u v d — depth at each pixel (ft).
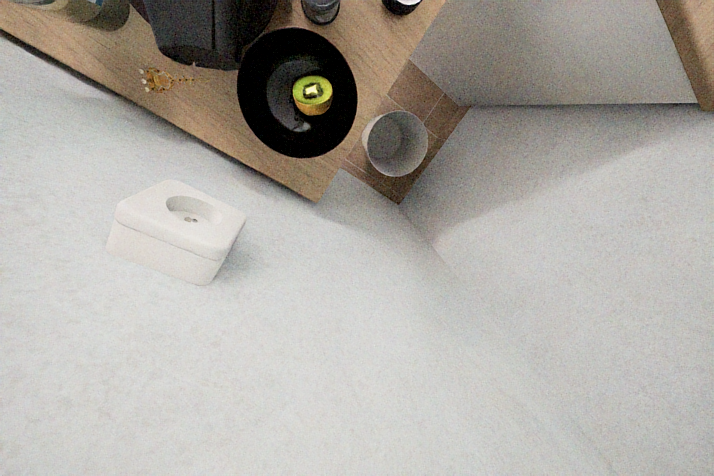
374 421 0.567
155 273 0.543
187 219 0.583
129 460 0.306
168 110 1.143
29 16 0.923
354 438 0.506
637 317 1.196
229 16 0.760
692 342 1.020
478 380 0.995
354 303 0.929
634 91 1.527
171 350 0.439
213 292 0.596
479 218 2.418
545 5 1.411
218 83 1.133
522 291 1.743
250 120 1.048
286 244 0.986
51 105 0.800
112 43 1.003
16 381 0.302
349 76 1.042
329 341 0.694
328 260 1.086
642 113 1.591
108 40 0.997
